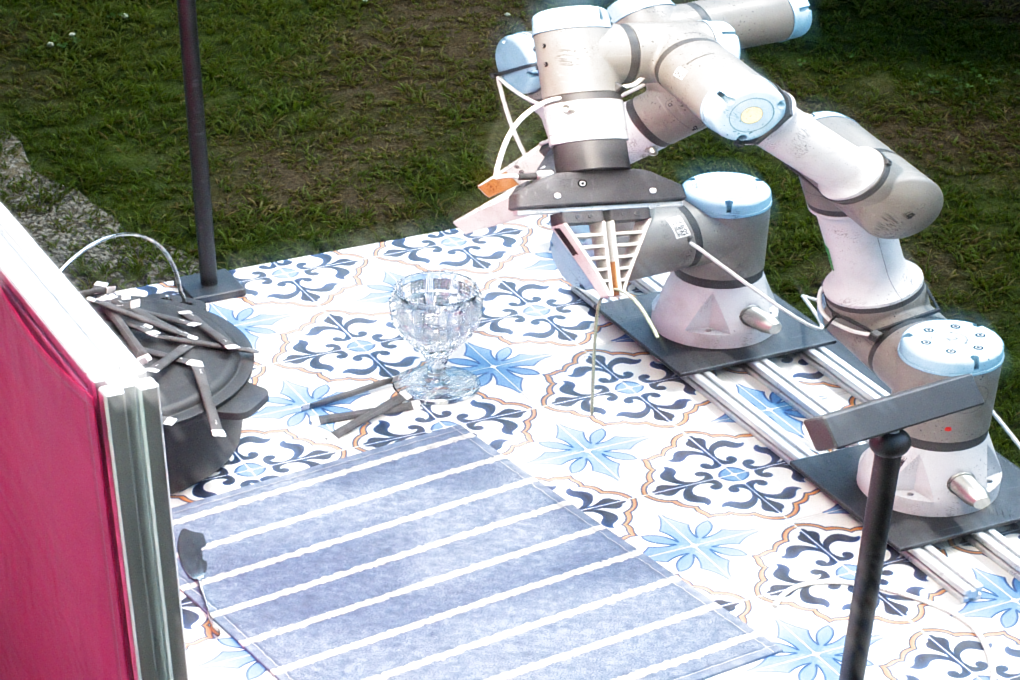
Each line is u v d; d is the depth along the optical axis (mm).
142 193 4657
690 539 2238
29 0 5586
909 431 2204
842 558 2213
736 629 2106
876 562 1716
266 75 5201
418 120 4984
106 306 2304
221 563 2188
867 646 1777
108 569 1377
